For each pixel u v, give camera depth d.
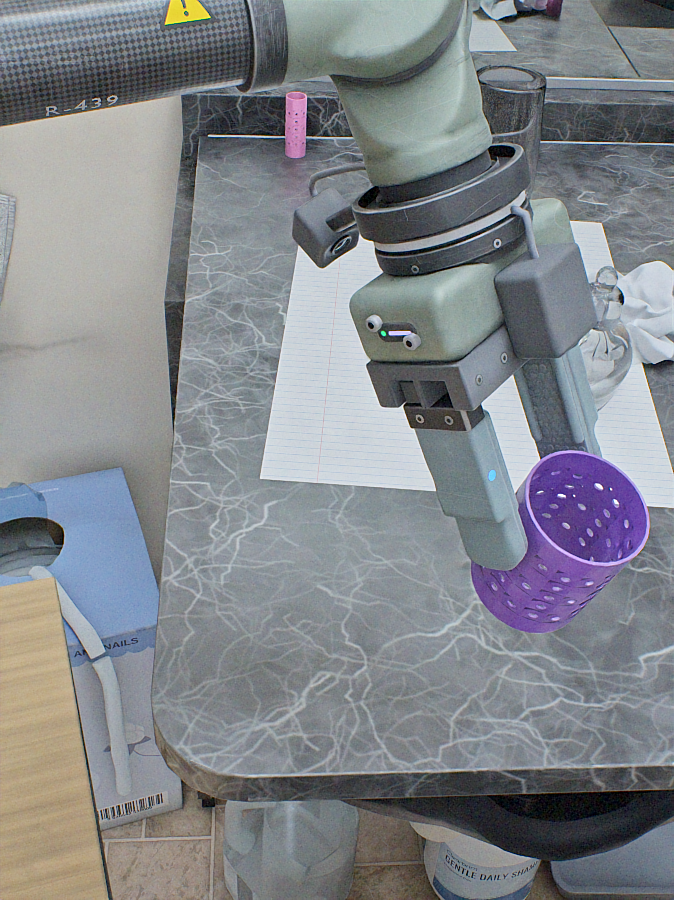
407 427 0.799
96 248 1.326
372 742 0.585
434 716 0.600
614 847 0.759
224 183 1.094
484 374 0.406
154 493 1.595
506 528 0.441
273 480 0.747
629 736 0.596
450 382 0.402
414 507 0.732
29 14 0.332
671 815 0.744
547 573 0.455
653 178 1.152
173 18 0.344
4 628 0.853
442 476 0.442
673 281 0.879
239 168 1.122
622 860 1.559
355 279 0.960
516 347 0.414
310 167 1.132
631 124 1.207
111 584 1.346
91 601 1.327
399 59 0.369
